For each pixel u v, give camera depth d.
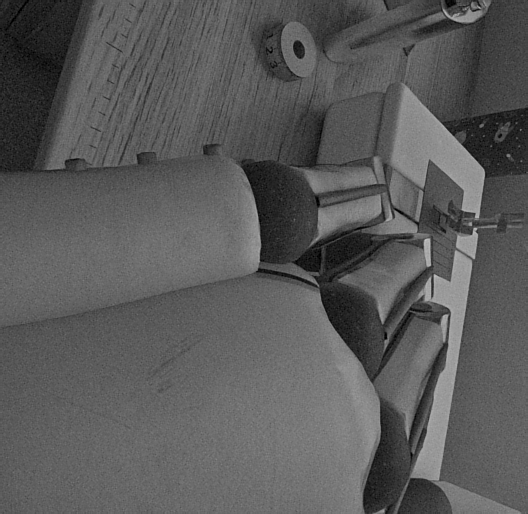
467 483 0.519
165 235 0.053
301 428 0.057
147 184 0.054
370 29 0.344
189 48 0.288
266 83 0.337
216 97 0.305
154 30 0.271
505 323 0.532
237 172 0.058
